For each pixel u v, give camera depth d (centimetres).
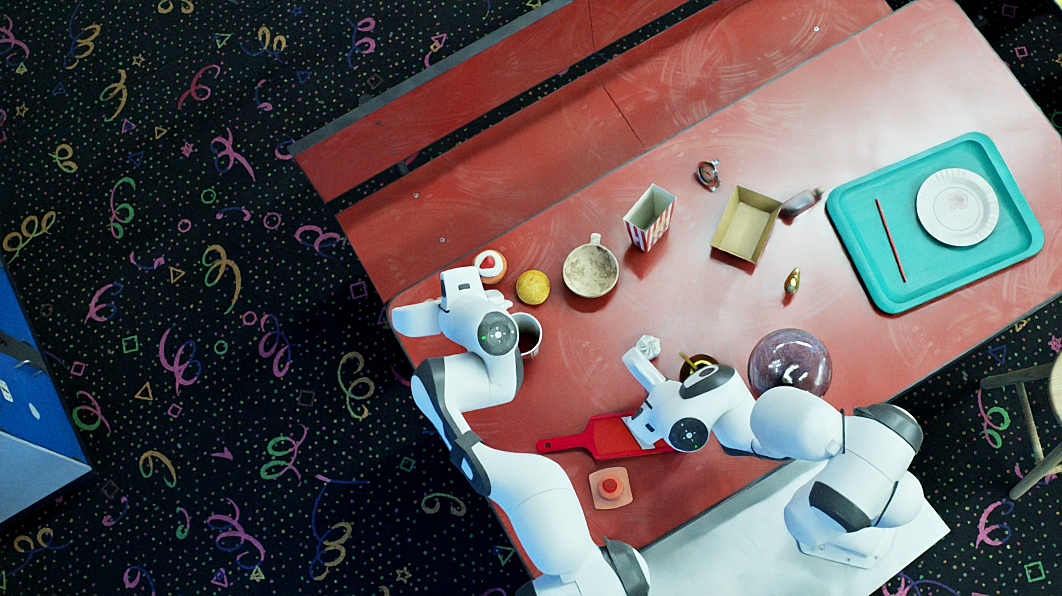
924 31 273.1
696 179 268.0
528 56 281.8
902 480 192.3
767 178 266.5
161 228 359.3
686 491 248.8
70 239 361.4
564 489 187.6
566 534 182.8
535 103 309.2
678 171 269.0
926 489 316.1
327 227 354.1
